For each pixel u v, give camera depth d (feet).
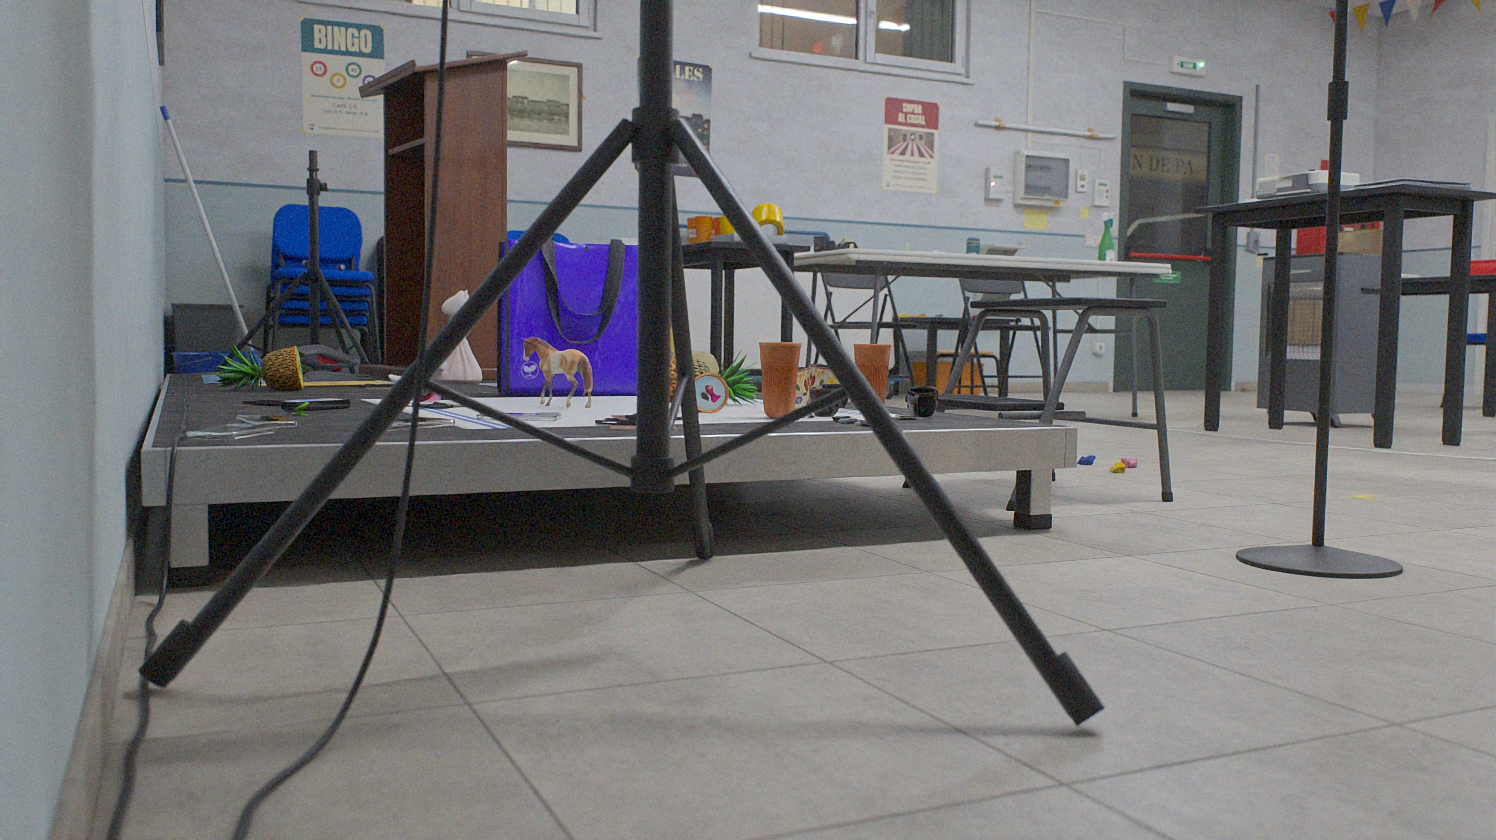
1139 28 28.395
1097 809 3.063
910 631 4.904
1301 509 8.712
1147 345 29.579
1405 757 3.484
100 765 3.140
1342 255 17.038
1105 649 4.661
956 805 3.077
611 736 3.568
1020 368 27.570
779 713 3.809
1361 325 17.277
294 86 20.695
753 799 3.097
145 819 2.917
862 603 5.410
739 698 3.961
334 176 21.062
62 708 2.510
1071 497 9.200
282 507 8.095
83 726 2.844
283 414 7.611
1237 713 3.877
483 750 3.433
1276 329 16.839
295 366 10.495
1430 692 4.143
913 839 2.864
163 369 16.241
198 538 5.556
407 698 3.910
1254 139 30.131
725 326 18.194
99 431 3.740
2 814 1.684
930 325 23.961
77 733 2.795
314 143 20.889
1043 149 27.448
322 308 19.264
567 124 22.714
